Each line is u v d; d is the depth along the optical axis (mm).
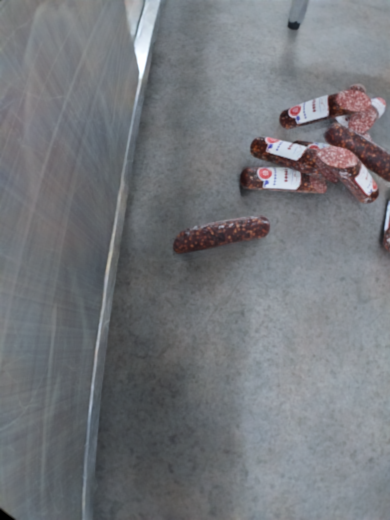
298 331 476
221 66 664
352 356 462
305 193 556
